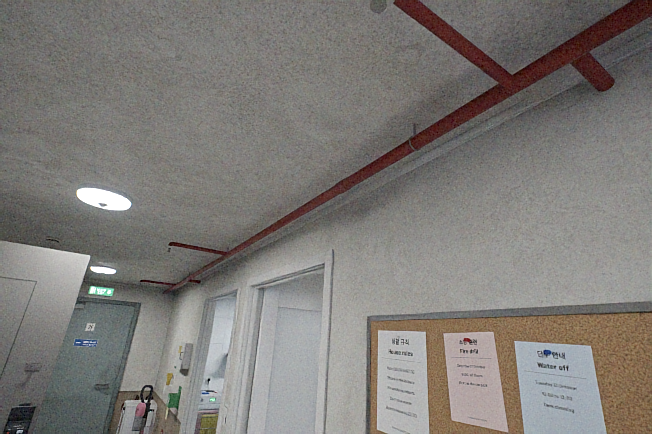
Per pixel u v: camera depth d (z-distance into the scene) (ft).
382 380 3.514
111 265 11.691
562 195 2.507
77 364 13.999
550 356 2.273
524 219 2.706
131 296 15.808
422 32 2.390
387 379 3.459
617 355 1.987
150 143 4.009
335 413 4.105
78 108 3.454
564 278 2.361
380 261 4.087
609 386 1.984
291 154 4.052
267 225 6.610
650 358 1.866
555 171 2.592
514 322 2.532
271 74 2.853
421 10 1.963
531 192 2.712
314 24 2.382
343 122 3.410
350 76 2.821
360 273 4.366
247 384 7.118
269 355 7.394
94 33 2.567
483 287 2.863
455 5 2.189
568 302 2.305
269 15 2.337
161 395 13.512
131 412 13.040
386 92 2.973
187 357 10.907
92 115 3.553
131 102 3.313
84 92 3.215
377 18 2.309
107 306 15.113
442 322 3.072
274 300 7.817
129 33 2.548
